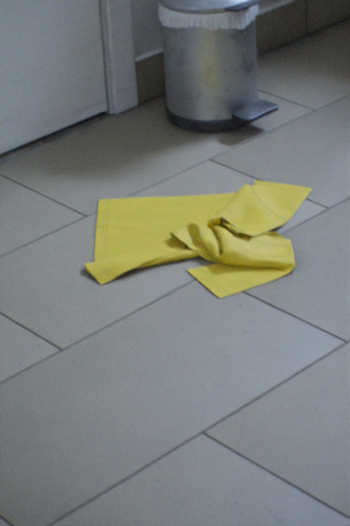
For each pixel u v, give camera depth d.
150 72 2.895
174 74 2.740
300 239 2.370
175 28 2.684
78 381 2.042
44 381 2.047
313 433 1.901
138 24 2.840
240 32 2.683
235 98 2.740
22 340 2.147
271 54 3.110
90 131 2.804
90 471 1.857
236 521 1.752
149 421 1.947
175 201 2.513
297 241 2.365
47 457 1.888
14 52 2.650
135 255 2.333
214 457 1.868
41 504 1.802
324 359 2.054
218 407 1.966
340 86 2.932
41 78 2.717
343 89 2.917
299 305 2.188
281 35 3.137
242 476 1.829
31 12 2.645
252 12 2.694
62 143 2.762
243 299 2.213
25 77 2.689
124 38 2.810
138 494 1.810
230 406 1.967
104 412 1.972
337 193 2.509
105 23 2.777
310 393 1.982
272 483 1.813
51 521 1.772
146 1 2.834
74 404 1.992
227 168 2.622
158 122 2.822
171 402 1.983
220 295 2.224
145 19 2.849
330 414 1.936
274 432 1.908
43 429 1.944
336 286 2.231
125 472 1.851
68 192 2.574
